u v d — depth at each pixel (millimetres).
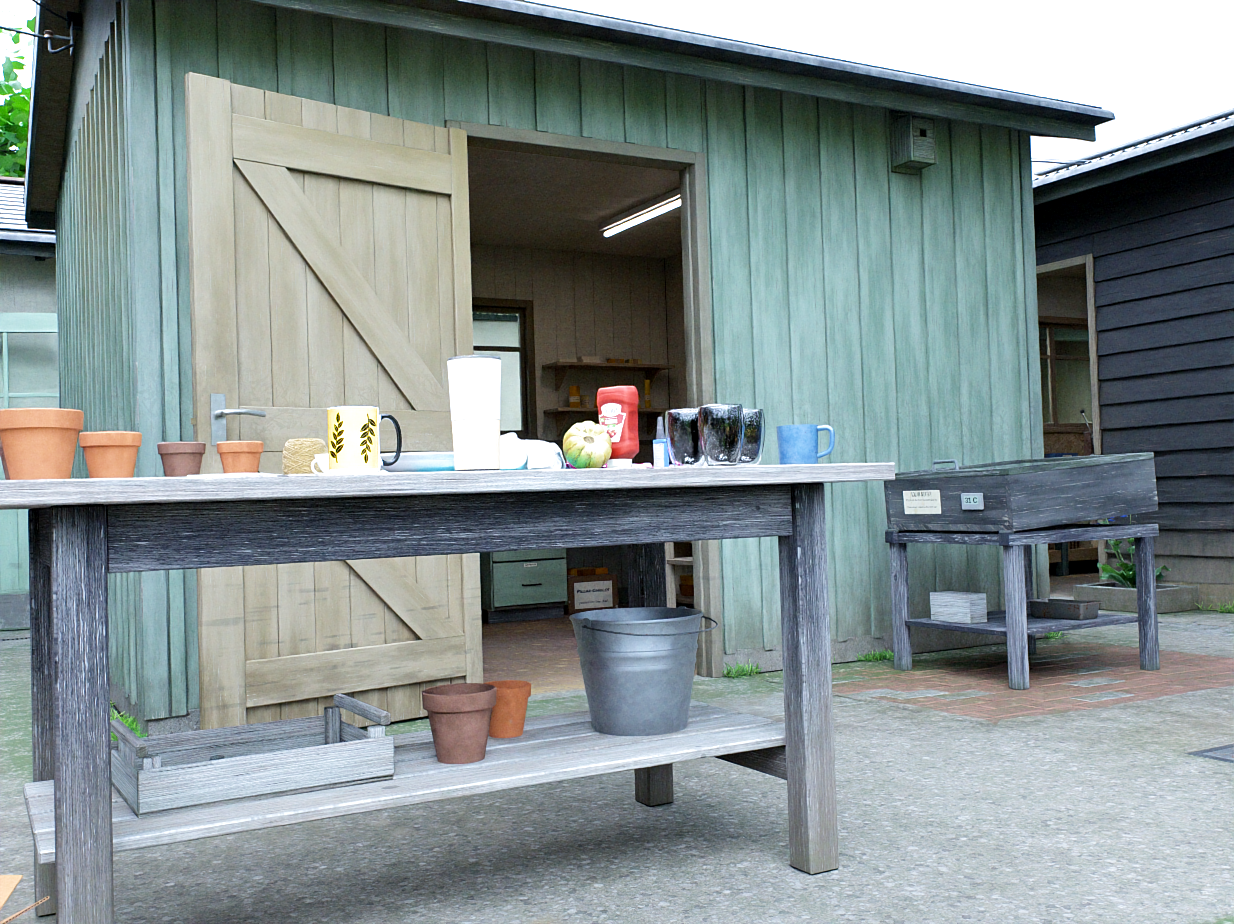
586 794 2949
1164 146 6292
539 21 4109
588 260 8139
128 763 2004
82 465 5537
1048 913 2036
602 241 7815
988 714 3804
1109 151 9904
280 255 3776
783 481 2189
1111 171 6710
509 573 7099
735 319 4865
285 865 2450
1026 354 5635
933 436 5336
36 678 2196
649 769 2807
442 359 4152
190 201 3590
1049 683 4353
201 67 3892
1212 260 6536
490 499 1999
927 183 5378
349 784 2054
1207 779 2904
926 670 4753
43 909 2188
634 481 2038
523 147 4481
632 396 2316
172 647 3763
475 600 4175
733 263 4871
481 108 4362
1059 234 7424
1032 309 5660
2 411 2000
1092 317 7207
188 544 1766
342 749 2044
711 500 2211
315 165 3848
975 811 2683
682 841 2523
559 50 4212
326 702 3814
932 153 5222
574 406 7865
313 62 4069
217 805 1942
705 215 4793
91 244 5065
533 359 7908
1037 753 3237
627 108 4641
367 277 3974
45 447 2015
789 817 2325
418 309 4098
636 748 2278
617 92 4639
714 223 4814
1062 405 13416
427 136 4151
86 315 5221
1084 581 8718
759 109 4964
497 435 1973
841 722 3752
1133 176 6604
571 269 8074
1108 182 6728
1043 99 5249
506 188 6405
